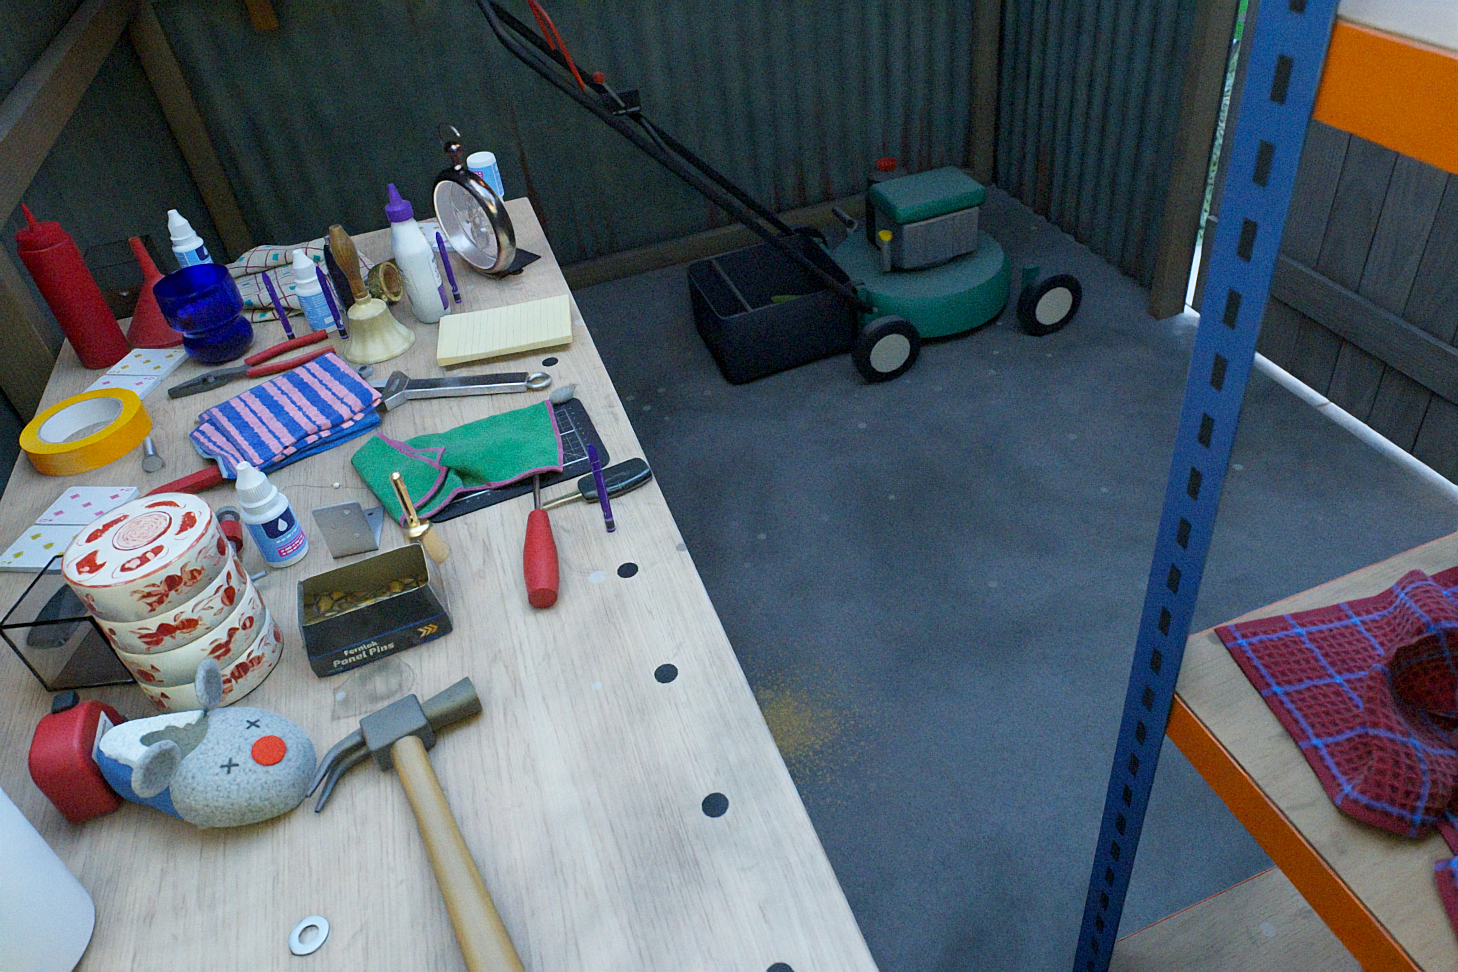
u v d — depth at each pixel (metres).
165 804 0.676
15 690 0.813
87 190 1.789
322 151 2.672
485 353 1.141
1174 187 2.468
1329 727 0.605
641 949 0.604
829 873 0.632
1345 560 1.941
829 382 2.571
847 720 1.744
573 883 0.641
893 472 2.265
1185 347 2.561
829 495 2.221
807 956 0.593
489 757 0.723
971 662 1.822
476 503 0.949
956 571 2.005
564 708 0.752
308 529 0.944
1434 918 0.516
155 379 1.174
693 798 0.683
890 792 1.627
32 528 0.968
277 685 0.794
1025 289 2.584
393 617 0.794
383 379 1.118
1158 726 0.663
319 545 0.924
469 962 0.584
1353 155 2.070
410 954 0.614
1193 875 1.477
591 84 2.389
